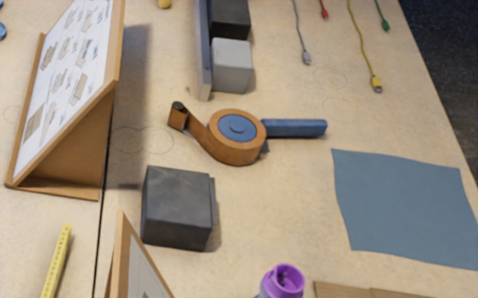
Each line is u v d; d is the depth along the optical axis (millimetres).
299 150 1300
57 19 1597
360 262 1116
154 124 1345
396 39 1563
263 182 1239
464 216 1189
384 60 1506
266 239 1147
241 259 1117
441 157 1293
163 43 1537
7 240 1136
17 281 1079
